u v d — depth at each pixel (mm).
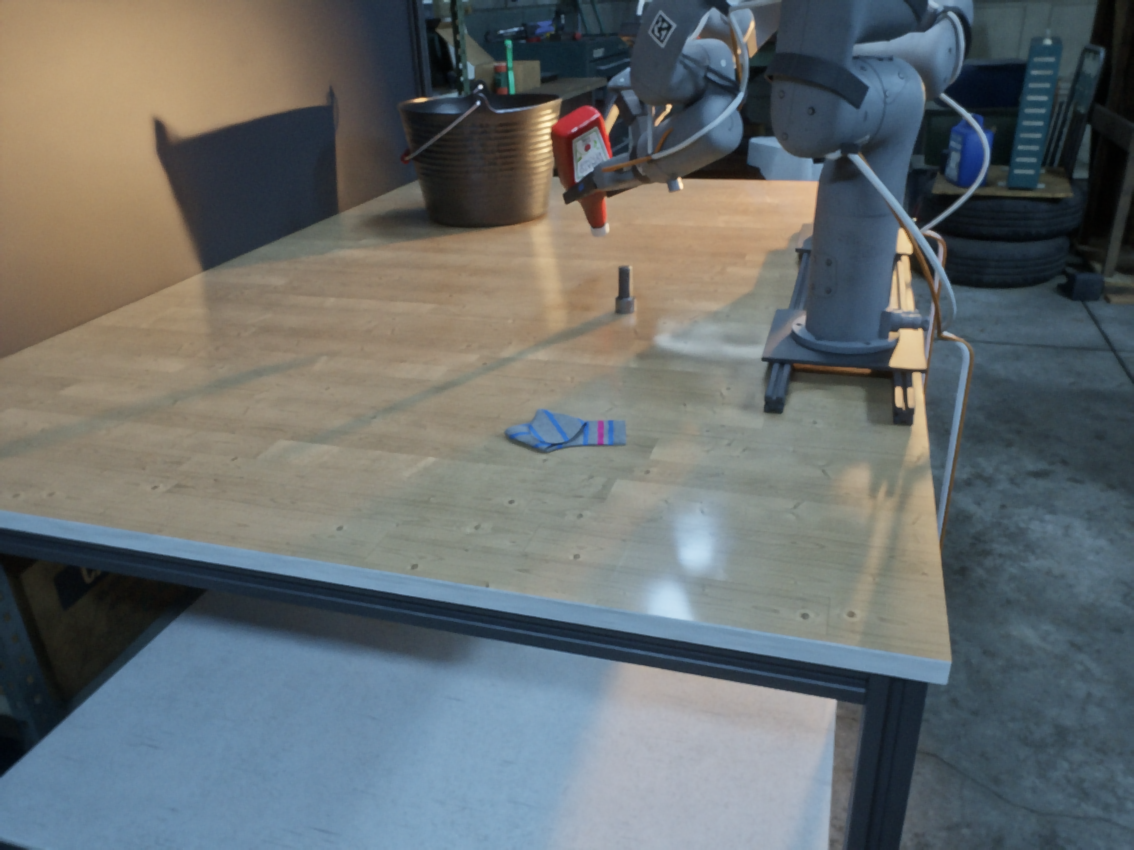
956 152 3620
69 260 1292
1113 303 3447
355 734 1252
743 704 1276
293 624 1481
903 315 1037
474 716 1275
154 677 1376
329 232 1797
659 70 1063
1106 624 1755
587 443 904
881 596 664
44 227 1247
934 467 2347
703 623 646
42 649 1408
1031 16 5270
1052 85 3322
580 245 1628
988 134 3515
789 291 1336
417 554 738
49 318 1269
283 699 1321
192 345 1221
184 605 1693
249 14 1614
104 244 1350
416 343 1194
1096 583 1874
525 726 1254
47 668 1427
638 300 1324
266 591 784
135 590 1596
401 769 1192
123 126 1363
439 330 1238
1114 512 2118
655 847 1068
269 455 912
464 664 1376
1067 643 1710
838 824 1361
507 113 1659
